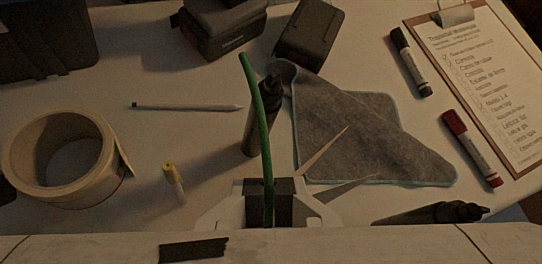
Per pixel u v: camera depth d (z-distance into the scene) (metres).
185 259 0.089
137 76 0.421
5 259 0.090
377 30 0.549
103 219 0.344
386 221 0.363
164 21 0.466
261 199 0.136
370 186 0.425
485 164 0.459
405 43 0.523
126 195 0.359
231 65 0.459
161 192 0.368
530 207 1.352
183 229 0.357
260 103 0.147
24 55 0.344
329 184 0.414
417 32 0.562
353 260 0.090
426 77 0.528
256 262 0.089
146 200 0.361
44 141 0.335
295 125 0.437
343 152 0.434
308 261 0.089
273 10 0.519
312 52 0.437
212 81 0.441
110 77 0.413
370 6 0.571
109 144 0.308
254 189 0.139
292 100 0.455
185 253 0.091
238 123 0.423
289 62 0.450
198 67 0.446
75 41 0.360
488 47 0.585
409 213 0.323
